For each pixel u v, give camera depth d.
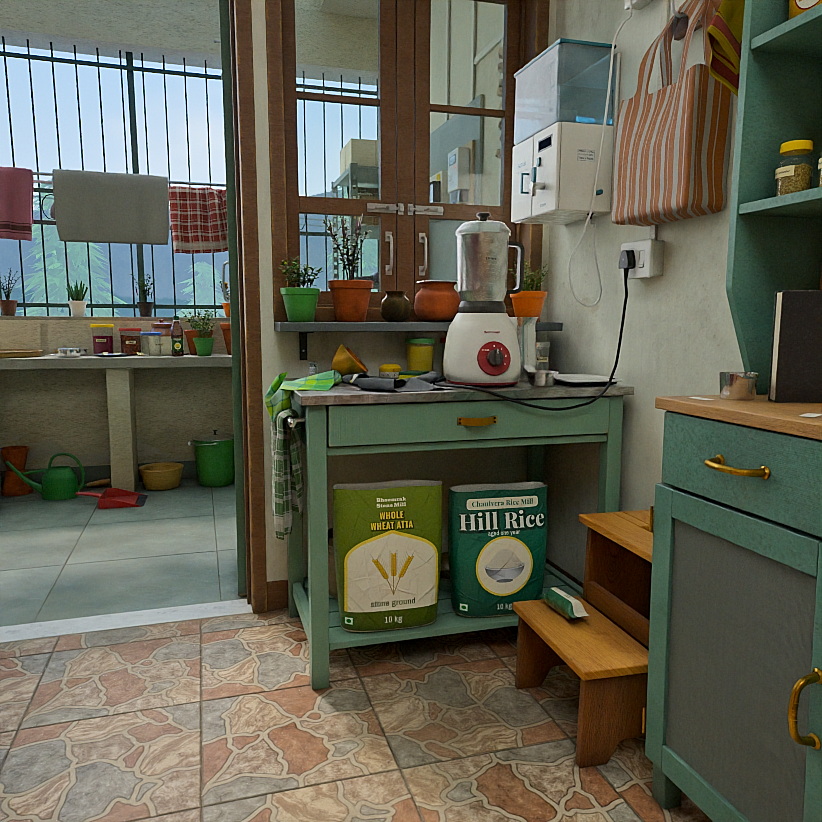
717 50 1.491
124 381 3.795
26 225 3.429
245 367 2.282
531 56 2.384
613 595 1.764
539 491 2.018
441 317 2.219
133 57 4.095
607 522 1.790
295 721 1.698
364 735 1.641
